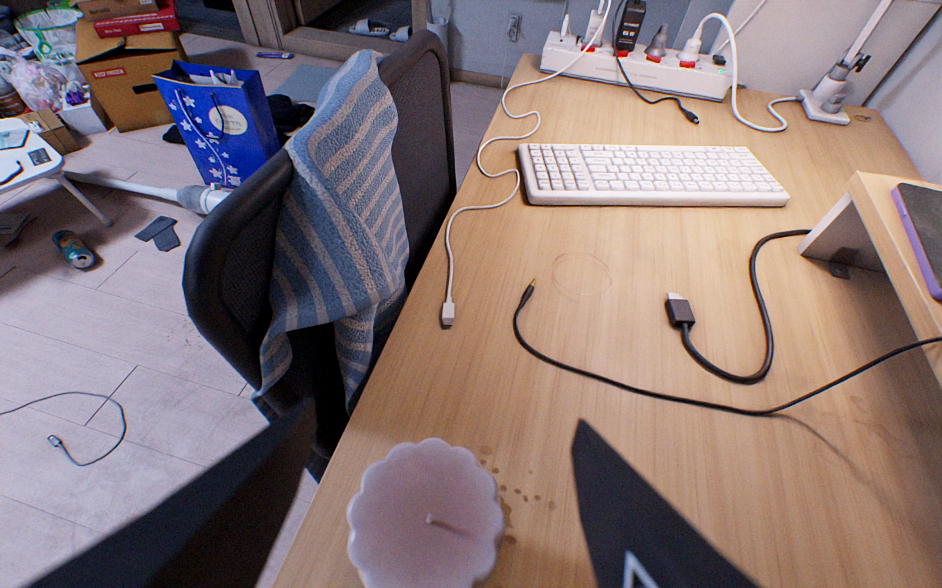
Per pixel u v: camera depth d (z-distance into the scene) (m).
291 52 2.460
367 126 0.369
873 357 0.417
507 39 2.017
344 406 0.486
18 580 0.868
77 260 1.351
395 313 0.488
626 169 0.565
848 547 0.311
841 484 0.340
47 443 1.039
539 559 0.299
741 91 0.767
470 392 0.376
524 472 0.335
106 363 1.179
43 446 1.034
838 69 0.697
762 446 0.356
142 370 1.170
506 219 0.523
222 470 0.074
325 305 0.320
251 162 1.540
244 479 0.072
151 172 1.715
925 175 0.630
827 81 0.712
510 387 0.381
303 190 0.312
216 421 1.090
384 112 0.399
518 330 0.416
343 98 0.343
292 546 0.297
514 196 0.552
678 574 0.061
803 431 0.366
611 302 0.447
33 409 1.090
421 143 0.520
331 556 0.295
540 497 0.324
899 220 0.385
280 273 0.323
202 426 1.080
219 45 2.479
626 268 0.479
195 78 1.456
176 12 1.942
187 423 1.084
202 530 0.063
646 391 0.380
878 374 0.405
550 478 0.333
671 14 1.849
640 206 0.549
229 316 0.287
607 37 1.980
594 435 0.093
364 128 0.364
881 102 0.757
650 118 0.693
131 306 1.302
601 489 0.083
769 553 0.307
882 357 0.327
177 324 1.268
